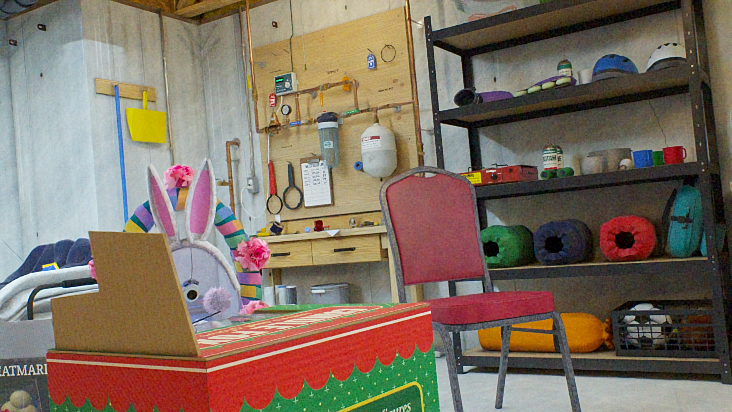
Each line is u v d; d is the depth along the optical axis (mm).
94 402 646
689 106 3327
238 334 674
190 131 4831
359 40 4244
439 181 2724
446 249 2653
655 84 3236
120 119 4263
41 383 2039
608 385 2972
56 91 4322
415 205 2656
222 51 4881
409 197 2657
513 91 3778
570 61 3617
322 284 4329
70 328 669
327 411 654
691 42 2889
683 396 2706
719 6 3259
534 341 3322
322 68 4390
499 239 3376
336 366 670
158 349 591
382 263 4220
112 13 4374
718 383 2861
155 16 4667
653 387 2878
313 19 4469
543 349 3316
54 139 4339
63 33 4279
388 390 731
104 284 625
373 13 4235
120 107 4353
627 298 3482
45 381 2036
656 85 3265
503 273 3324
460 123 3780
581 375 3199
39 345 2036
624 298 3489
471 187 2783
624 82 3028
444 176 2739
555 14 3375
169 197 1777
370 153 3969
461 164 3941
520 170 3380
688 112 3330
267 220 4637
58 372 683
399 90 4102
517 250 3398
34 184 4450
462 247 2680
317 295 4148
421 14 4064
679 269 2922
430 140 4042
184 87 4824
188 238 1710
